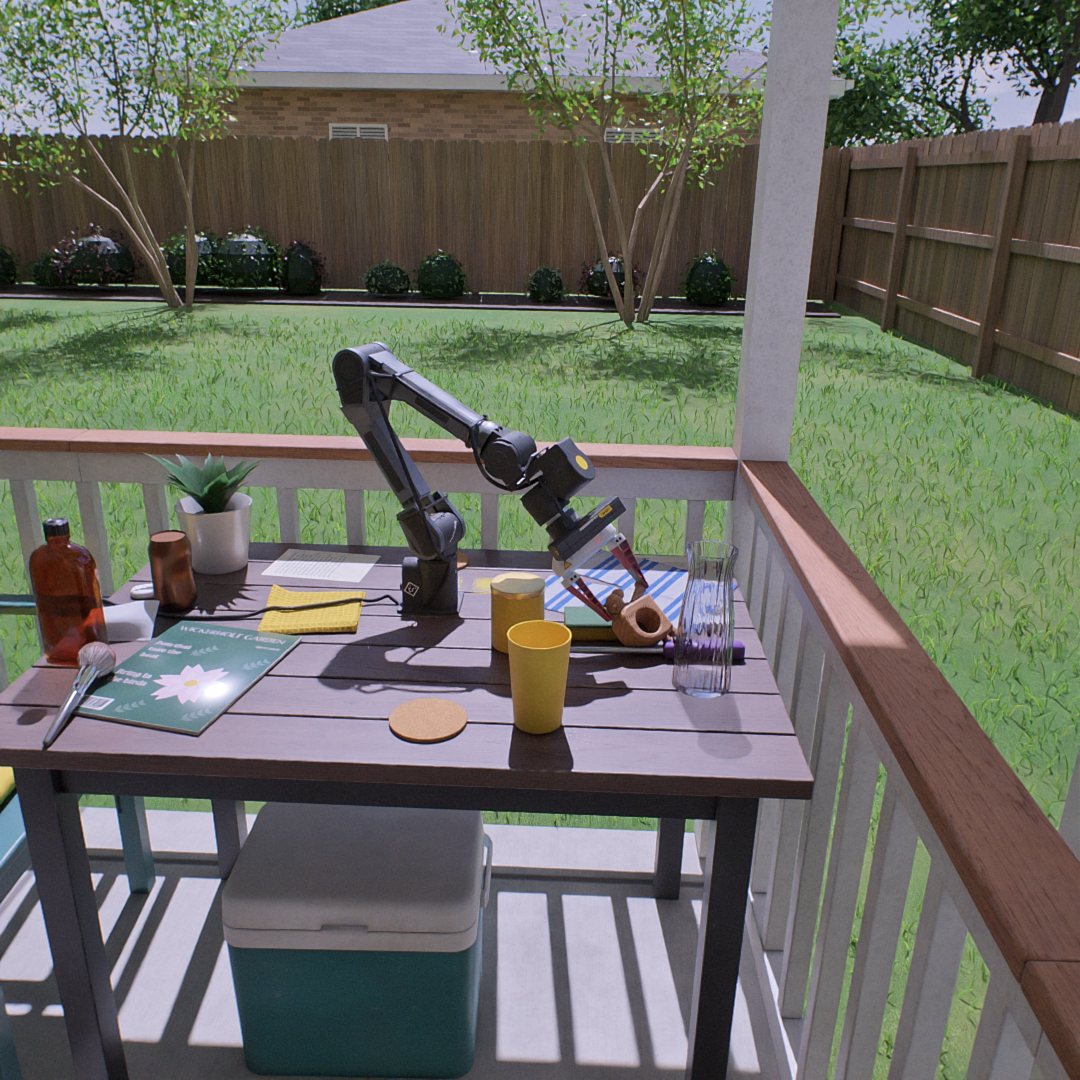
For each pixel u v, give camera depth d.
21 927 1.844
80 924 1.304
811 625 1.296
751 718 1.245
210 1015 1.659
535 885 1.983
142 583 1.619
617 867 2.039
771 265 1.632
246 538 1.677
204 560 1.647
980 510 4.322
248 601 1.558
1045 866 0.710
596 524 1.353
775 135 1.560
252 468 1.675
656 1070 1.572
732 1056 1.600
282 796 1.231
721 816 1.195
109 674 1.310
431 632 1.464
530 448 1.418
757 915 1.613
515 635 1.208
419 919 1.427
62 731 1.185
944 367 7.833
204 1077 1.544
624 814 1.218
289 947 1.445
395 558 1.747
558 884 1.987
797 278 1.638
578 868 2.034
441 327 9.182
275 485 1.836
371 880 1.467
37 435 1.823
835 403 6.213
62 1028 1.627
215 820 1.927
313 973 1.466
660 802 1.210
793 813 1.444
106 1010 1.387
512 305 10.963
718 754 1.165
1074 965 0.620
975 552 3.783
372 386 1.422
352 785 1.220
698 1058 1.339
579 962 1.788
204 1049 1.594
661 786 1.127
